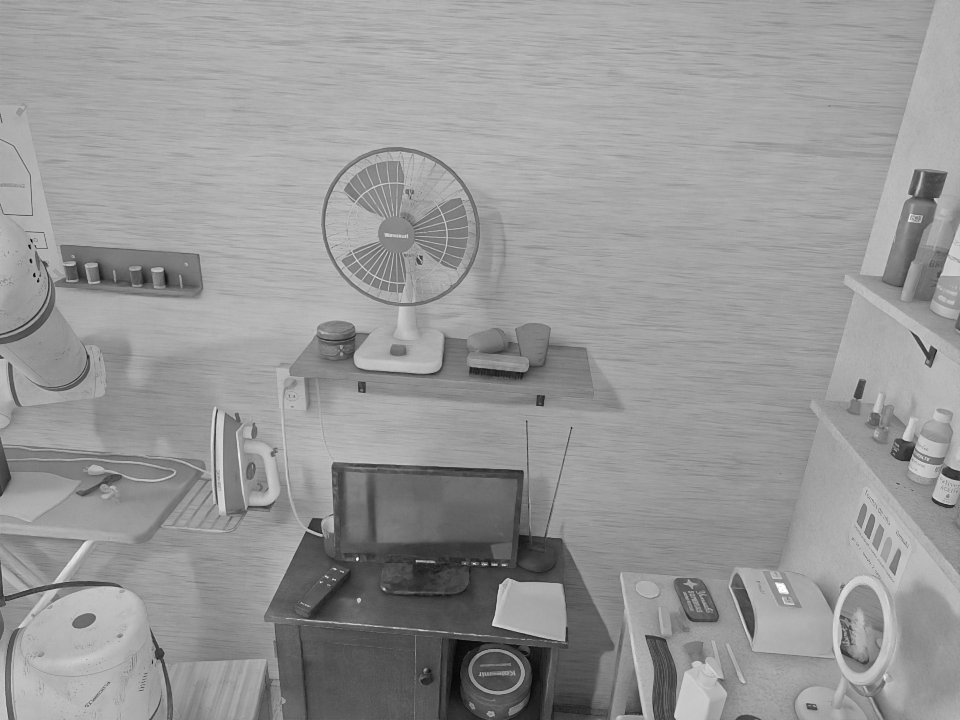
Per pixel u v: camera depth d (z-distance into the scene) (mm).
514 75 1465
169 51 1491
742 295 1621
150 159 1586
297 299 1698
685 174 1522
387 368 1486
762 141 1485
